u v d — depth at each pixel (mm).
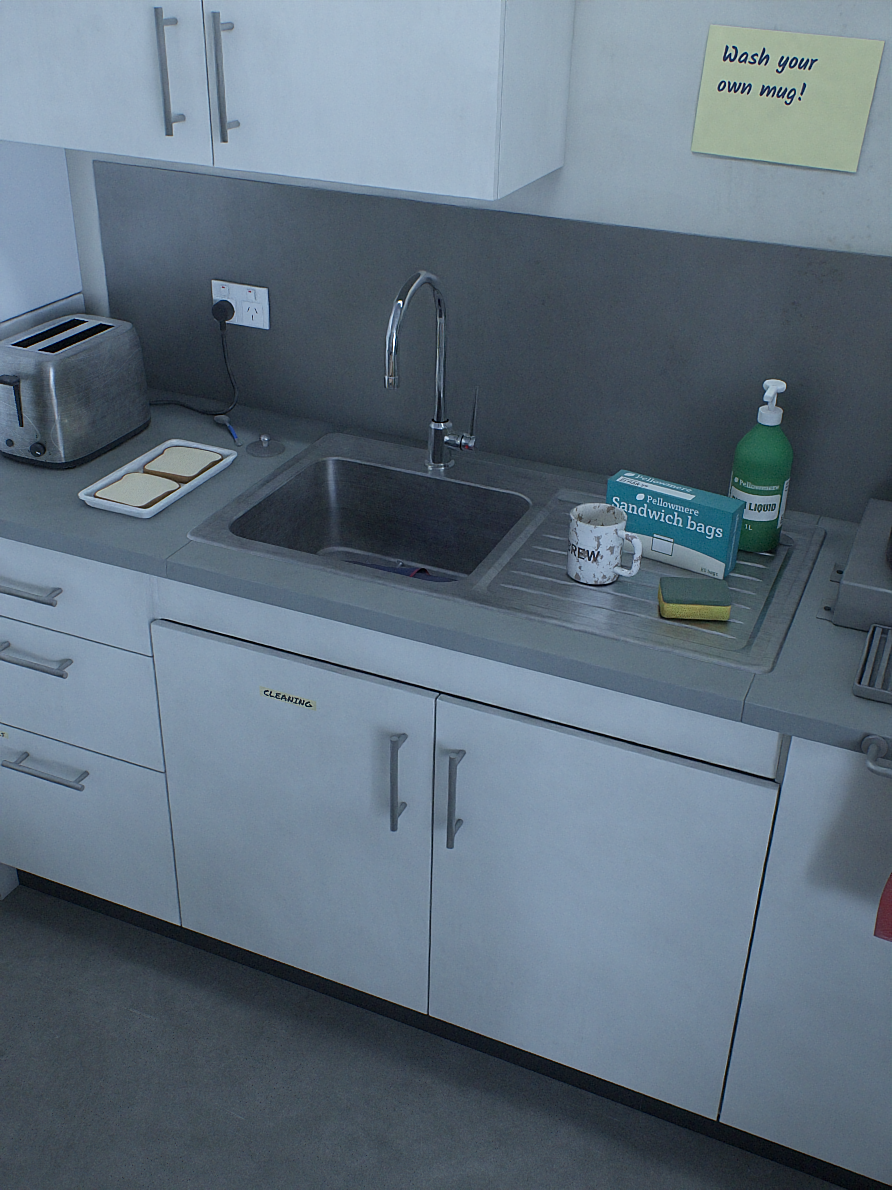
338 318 2236
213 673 1949
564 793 1774
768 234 1887
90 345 2104
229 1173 1982
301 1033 2222
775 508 1886
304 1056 2179
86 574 1964
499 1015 2034
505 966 1978
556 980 1946
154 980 2321
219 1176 1977
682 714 1656
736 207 1888
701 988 1833
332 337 2258
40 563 1994
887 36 1713
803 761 1593
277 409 2377
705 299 1958
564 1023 1981
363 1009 2273
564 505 2059
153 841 2193
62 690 2111
